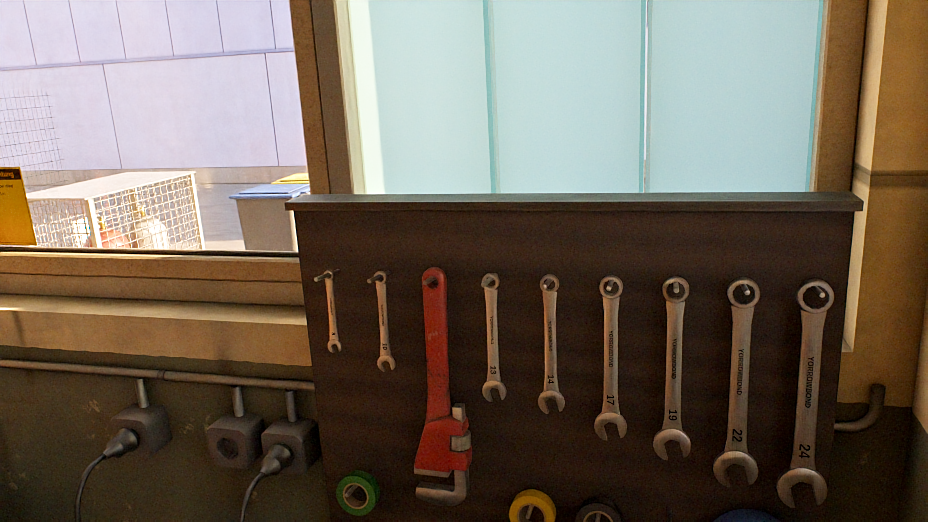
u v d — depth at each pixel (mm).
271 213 5523
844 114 902
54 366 1256
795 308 835
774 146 952
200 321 1164
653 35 955
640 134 996
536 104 1022
